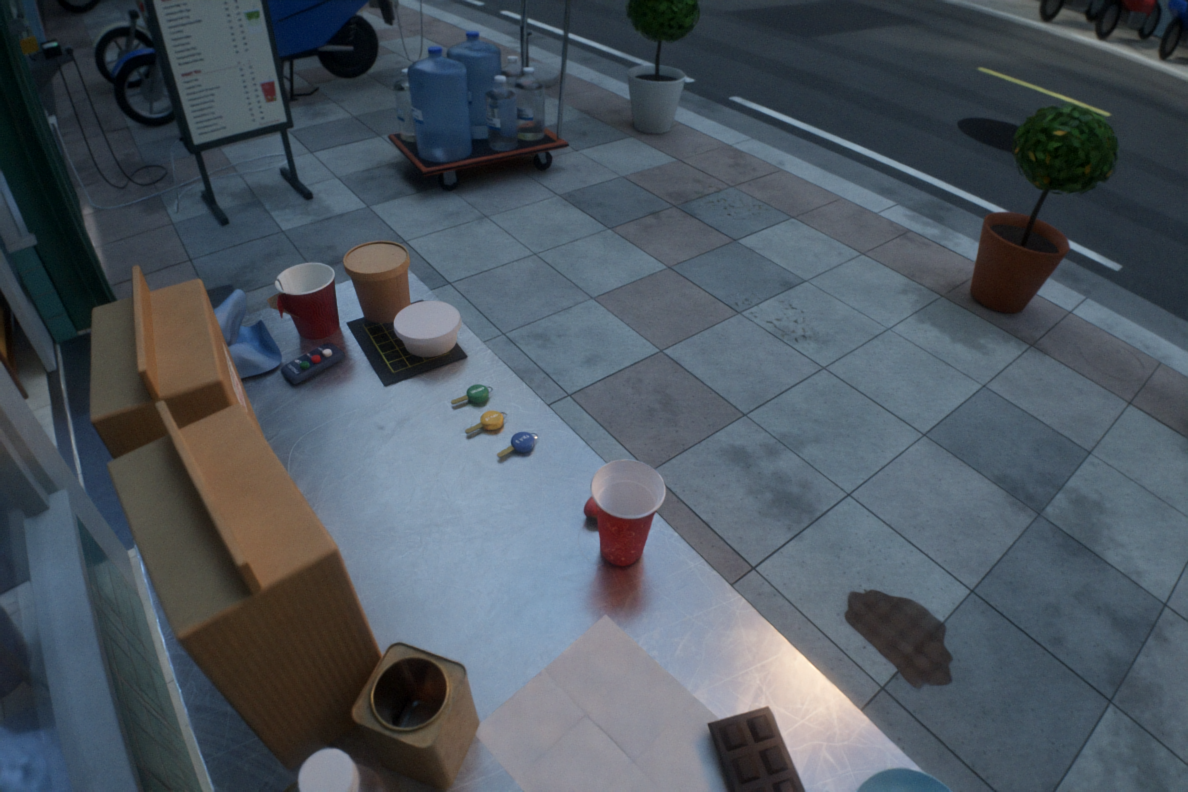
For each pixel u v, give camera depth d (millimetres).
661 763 596
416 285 1169
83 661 981
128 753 891
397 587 722
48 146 1909
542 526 792
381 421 913
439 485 833
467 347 1044
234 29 2588
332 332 1051
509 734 610
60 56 2731
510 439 898
